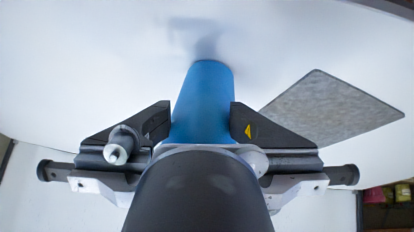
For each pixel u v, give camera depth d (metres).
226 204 0.059
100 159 0.105
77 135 0.574
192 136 0.170
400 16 0.130
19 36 0.207
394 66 0.176
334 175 0.109
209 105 0.184
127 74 0.260
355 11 0.137
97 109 0.376
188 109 0.188
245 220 0.056
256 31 0.174
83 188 0.101
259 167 0.093
